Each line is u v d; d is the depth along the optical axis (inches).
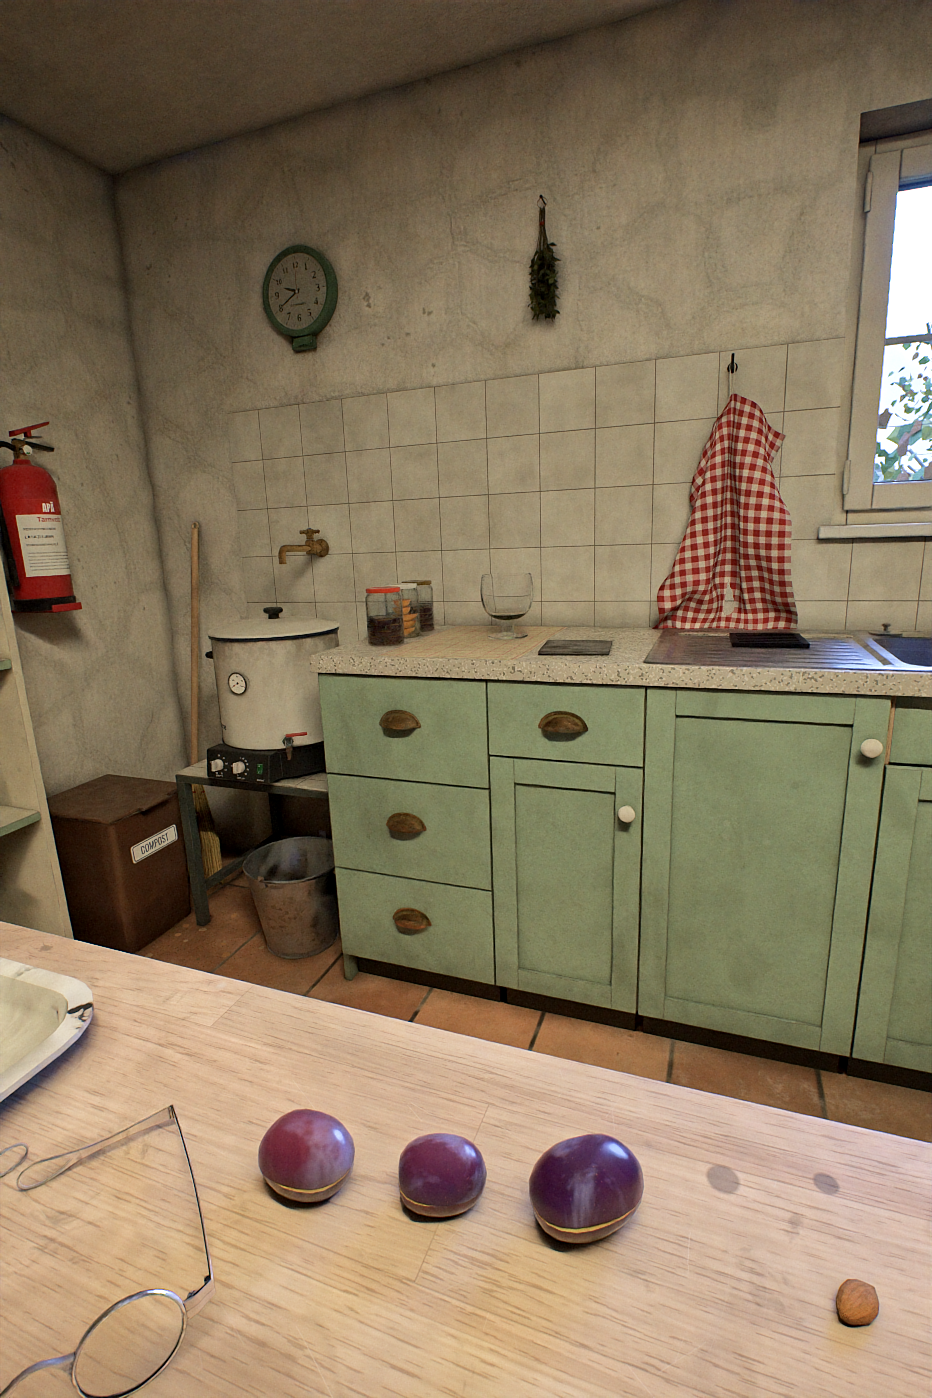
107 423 84.01
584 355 68.15
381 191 71.50
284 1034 15.38
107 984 17.38
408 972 69.13
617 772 53.95
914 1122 50.51
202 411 85.59
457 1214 11.07
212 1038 15.33
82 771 83.29
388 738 60.86
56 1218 11.20
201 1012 16.21
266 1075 14.19
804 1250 10.26
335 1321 9.56
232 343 81.95
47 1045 14.04
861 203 61.13
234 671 70.22
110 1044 15.23
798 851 50.62
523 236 67.56
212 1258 10.49
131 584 88.94
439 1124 12.84
